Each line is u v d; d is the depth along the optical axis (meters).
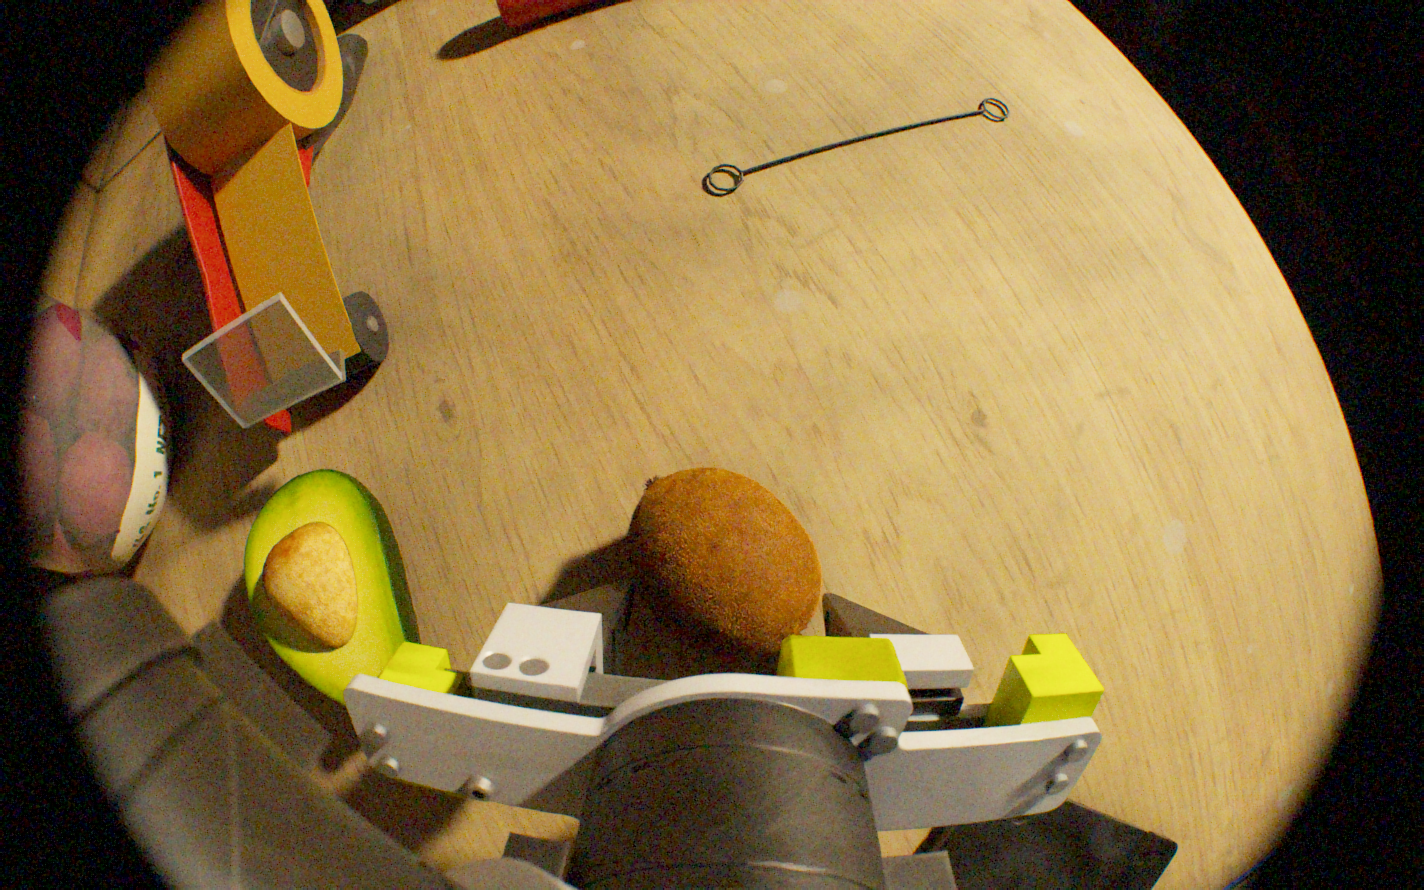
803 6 0.270
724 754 0.090
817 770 0.090
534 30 0.280
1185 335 0.224
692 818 0.078
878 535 0.220
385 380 0.244
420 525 0.232
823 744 0.097
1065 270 0.233
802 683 0.106
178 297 0.270
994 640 0.209
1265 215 1.146
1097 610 0.207
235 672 0.051
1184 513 0.211
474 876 0.054
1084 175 0.242
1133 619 0.205
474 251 0.252
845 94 0.256
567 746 0.109
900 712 0.104
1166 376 0.222
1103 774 0.194
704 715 0.099
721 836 0.074
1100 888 0.174
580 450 0.232
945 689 0.132
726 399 0.232
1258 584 0.200
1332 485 0.203
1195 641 0.200
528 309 0.245
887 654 0.115
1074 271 0.233
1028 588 0.212
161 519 0.243
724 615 0.174
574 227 0.250
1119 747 0.195
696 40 0.268
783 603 0.176
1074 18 0.265
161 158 0.306
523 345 0.242
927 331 0.232
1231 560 0.204
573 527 0.227
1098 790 0.193
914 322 0.233
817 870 0.070
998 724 0.121
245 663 0.054
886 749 0.104
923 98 0.254
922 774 0.110
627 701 0.110
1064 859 0.179
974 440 0.223
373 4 0.306
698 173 0.251
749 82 0.260
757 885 0.066
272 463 0.242
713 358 0.235
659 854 0.072
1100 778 0.194
